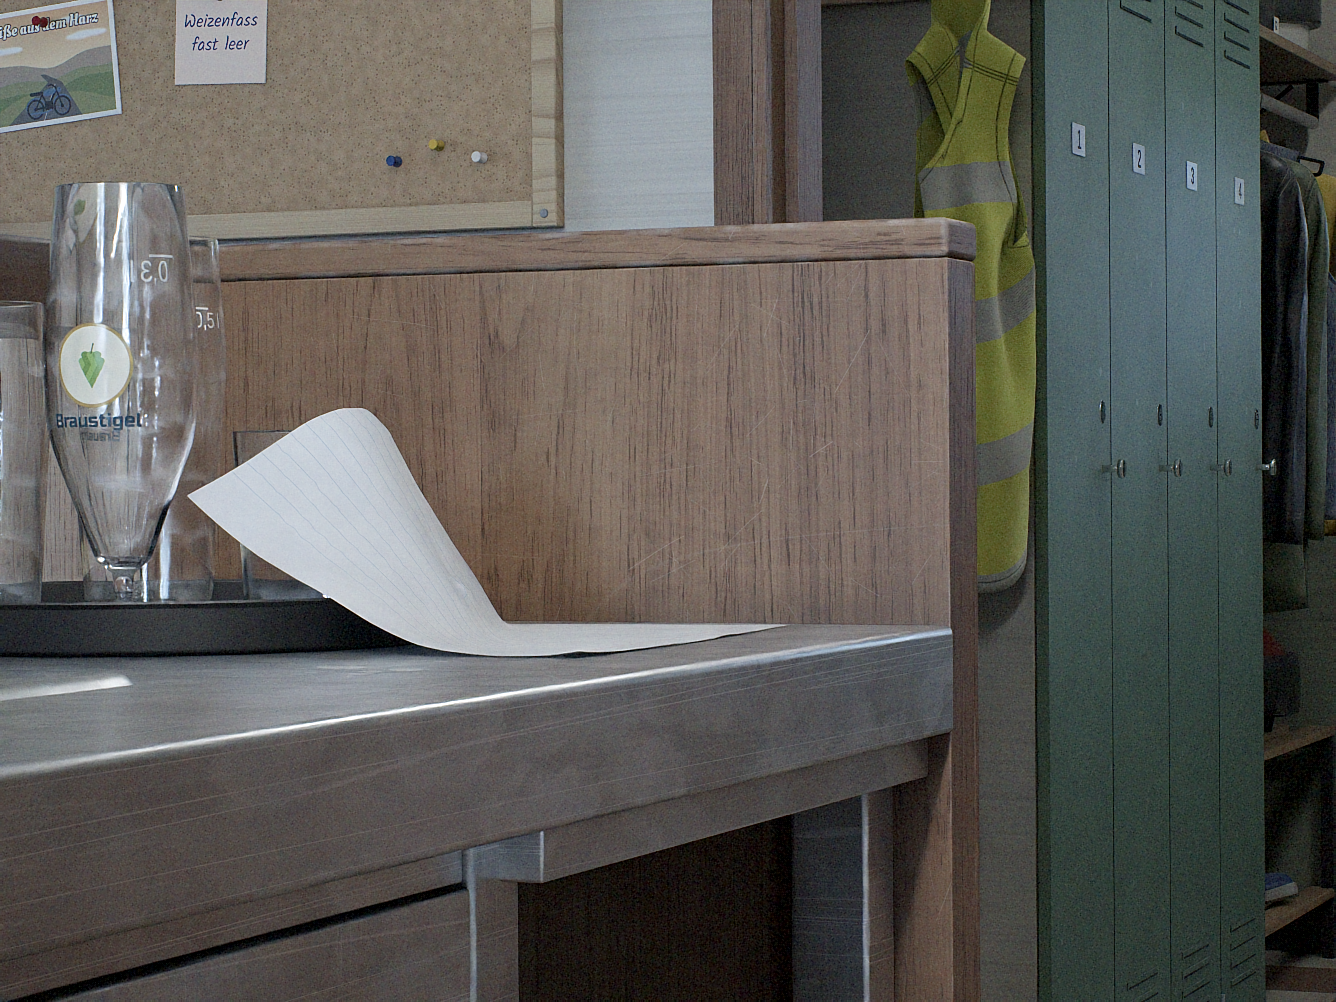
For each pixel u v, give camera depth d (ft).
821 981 5.284
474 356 5.662
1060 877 13.818
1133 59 14.942
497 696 3.804
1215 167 16.377
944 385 5.337
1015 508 13.308
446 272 5.686
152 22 9.544
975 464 5.463
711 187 8.920
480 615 4.903
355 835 3.480
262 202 9.411
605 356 5.568
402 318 5.715
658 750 4.226
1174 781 15.575
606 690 4.077
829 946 5.278
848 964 5.266
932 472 5.347
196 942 3.400
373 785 3.518
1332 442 18.646
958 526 5.378
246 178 9.430
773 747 4.600
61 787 2.973
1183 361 15.763
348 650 4.741
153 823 3.115
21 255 5.579
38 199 9.701
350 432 4.944
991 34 13.733
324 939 3.621
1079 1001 14.075
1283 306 17.629
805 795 4.828
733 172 8.874
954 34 13.519
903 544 5.367
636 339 5.545
